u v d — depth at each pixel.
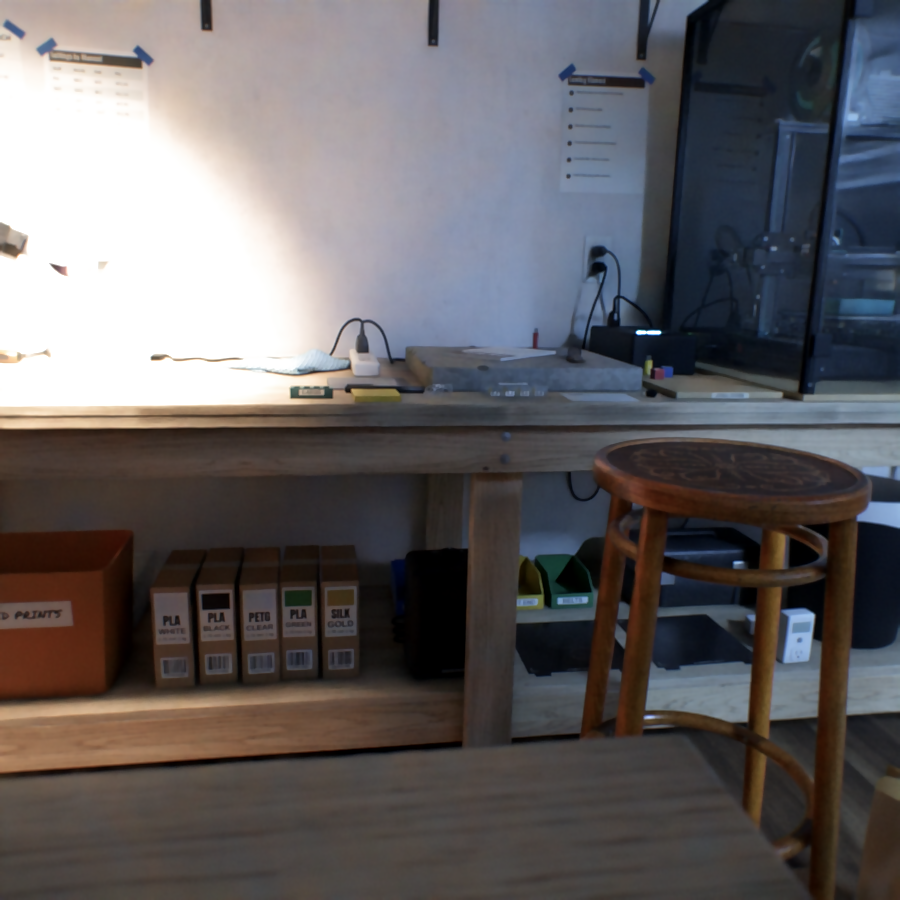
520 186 1.933
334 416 1.266
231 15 1.759
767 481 1.013
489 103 1.881
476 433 1.340
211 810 0.159
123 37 1.736
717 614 1.903
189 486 1.968
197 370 1.617
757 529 2.235
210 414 1.235
